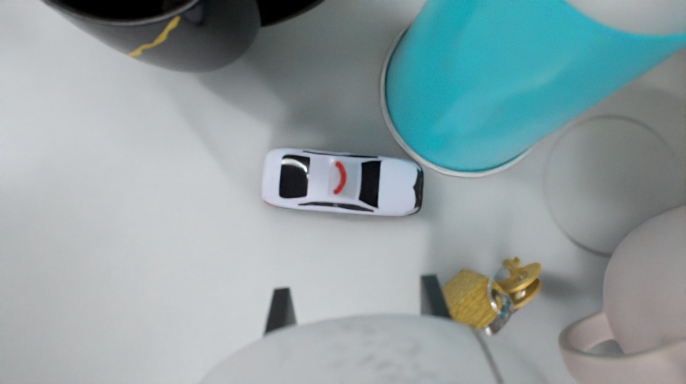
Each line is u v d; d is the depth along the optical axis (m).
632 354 0.134
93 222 0.183
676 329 0.136
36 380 0.177
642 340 0.149
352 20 0.197
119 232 0.183
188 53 0.138
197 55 0.141
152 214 0.185
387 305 0.187
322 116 0.192
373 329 0.064
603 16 0.088
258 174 0.189
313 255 0.187
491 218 0.193
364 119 0.193
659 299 0.142
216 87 0.191
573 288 0.192
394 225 0.190
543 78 0.101
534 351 0.189
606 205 0.196
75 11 0.114
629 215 0.196
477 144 0.153
